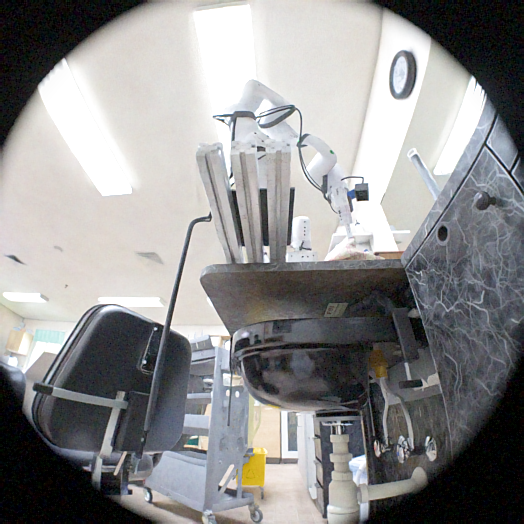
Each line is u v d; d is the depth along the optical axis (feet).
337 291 2.202
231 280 2.074
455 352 1.234
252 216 1.564
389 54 3.786
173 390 2.293
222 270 1.976
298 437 8.142
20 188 7.074
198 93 5.060
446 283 1.334
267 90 2.615
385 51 3.909
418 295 1.645
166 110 5.356
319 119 5.501
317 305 2.461
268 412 12.146
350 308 2.127
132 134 5.822
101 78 4.656
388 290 2.173
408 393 2.036
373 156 5.089
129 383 1.893
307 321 1.789
